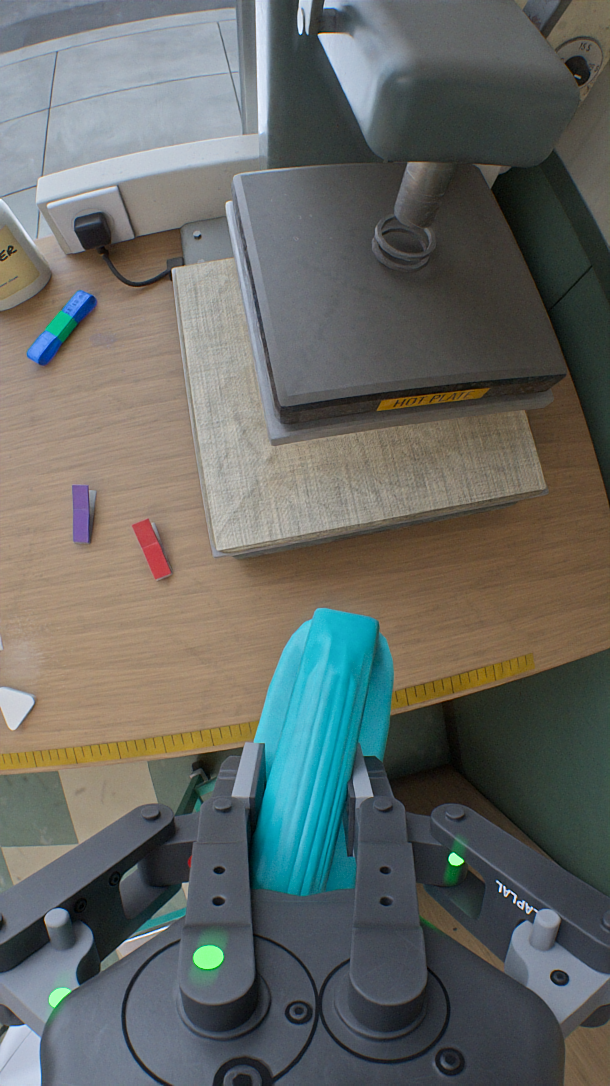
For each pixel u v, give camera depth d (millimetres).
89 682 435
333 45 147
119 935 83
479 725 1061
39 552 447
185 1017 50
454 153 150
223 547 383
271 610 454
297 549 462
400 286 255
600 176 370
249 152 415
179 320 407
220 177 433
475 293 257
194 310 407
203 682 442
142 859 93
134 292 487
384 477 397
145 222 474
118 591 448
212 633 448
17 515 450
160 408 472
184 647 445
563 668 671
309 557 462
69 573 447
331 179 263
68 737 426
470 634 461
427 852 101
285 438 275
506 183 528
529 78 118
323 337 247
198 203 465
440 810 108
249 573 457
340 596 459
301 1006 54
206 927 64
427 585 465
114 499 458
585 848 623
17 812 1217
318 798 120
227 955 57
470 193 269
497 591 468
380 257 247
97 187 403
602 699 574
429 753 1315
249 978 53
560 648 465
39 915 66
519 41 118
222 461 391
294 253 254
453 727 1254
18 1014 54
